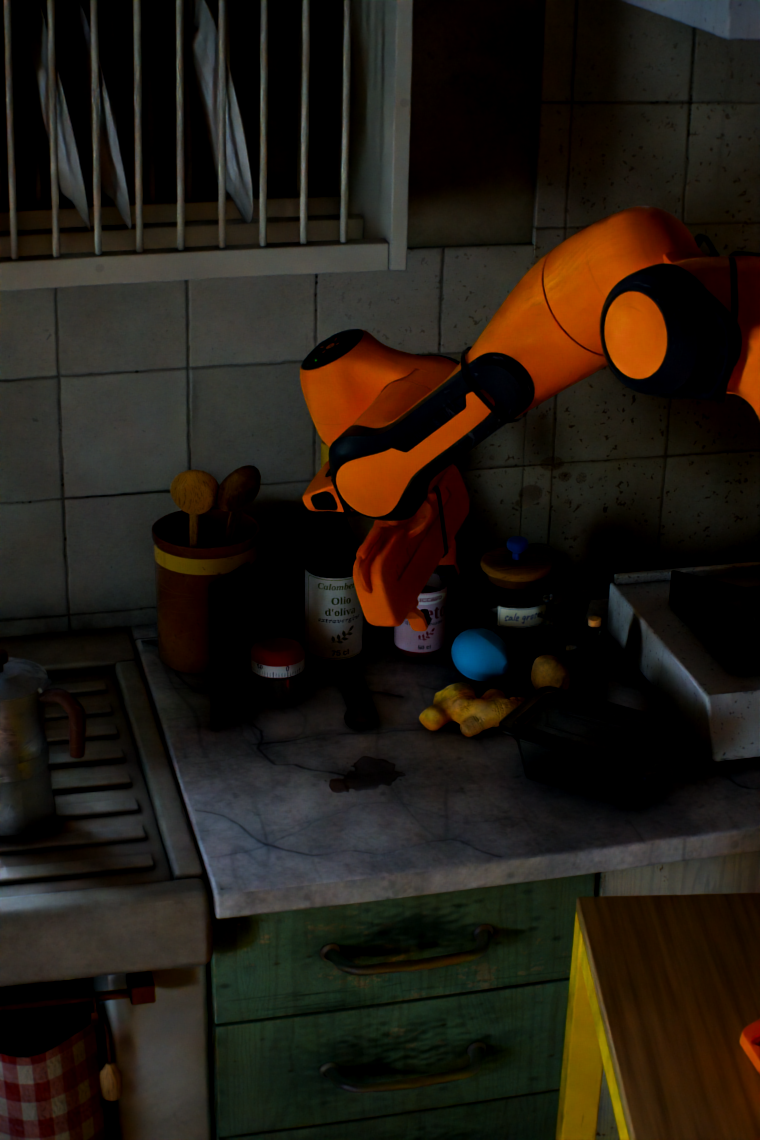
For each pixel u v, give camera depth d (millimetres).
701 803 1981
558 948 1979
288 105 2146
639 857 1914
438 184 2227
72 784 1999
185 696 2174
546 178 2246
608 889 1964
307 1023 1938
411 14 1887
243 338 2233
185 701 2163
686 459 2441
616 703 2182
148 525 2295
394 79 1912
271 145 2159
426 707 2127
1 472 2223
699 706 2055
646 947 1717
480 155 2225
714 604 2246
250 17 2096
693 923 1753
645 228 1561
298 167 2160
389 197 1969
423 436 1718
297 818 1939
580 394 2368
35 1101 1832
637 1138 1474
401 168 1949
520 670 2253
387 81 1938
